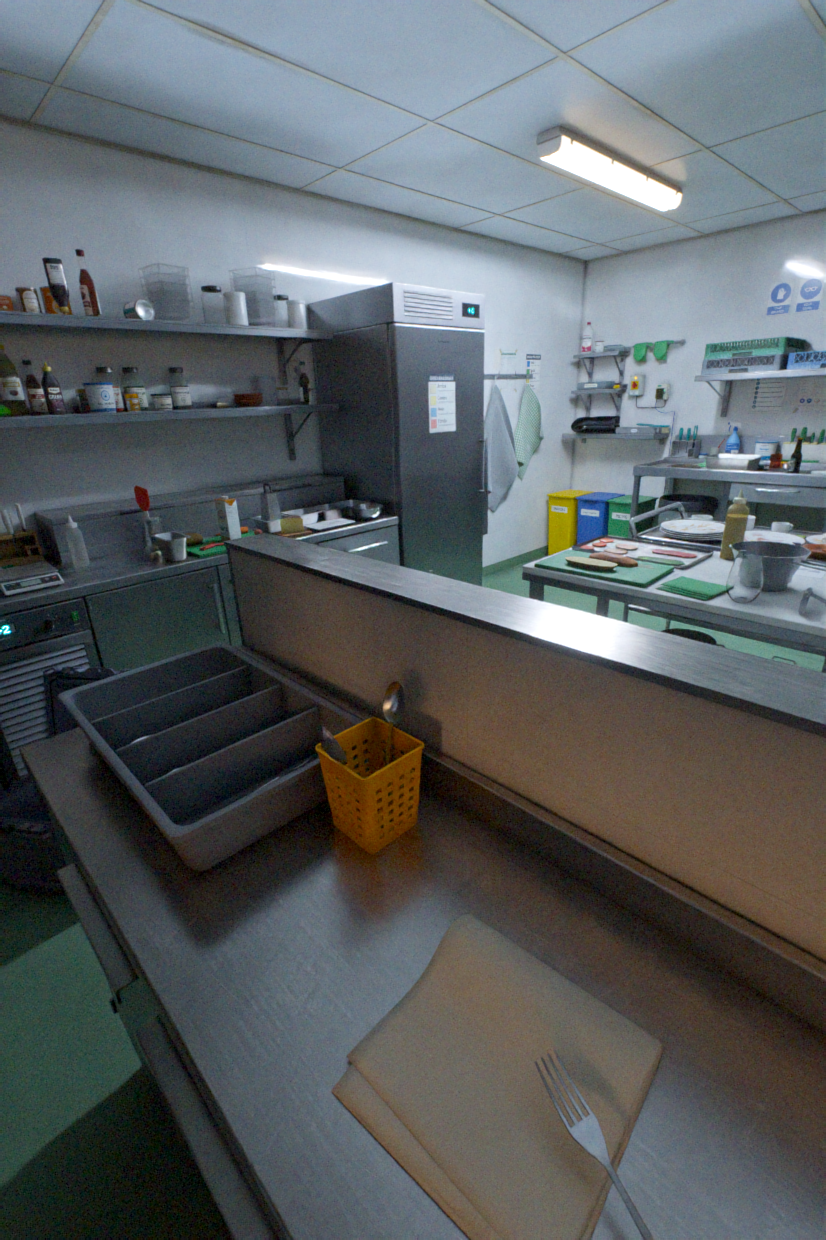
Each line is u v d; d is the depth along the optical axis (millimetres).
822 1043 518
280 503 3027
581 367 5117
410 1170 442
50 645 2054
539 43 1812
